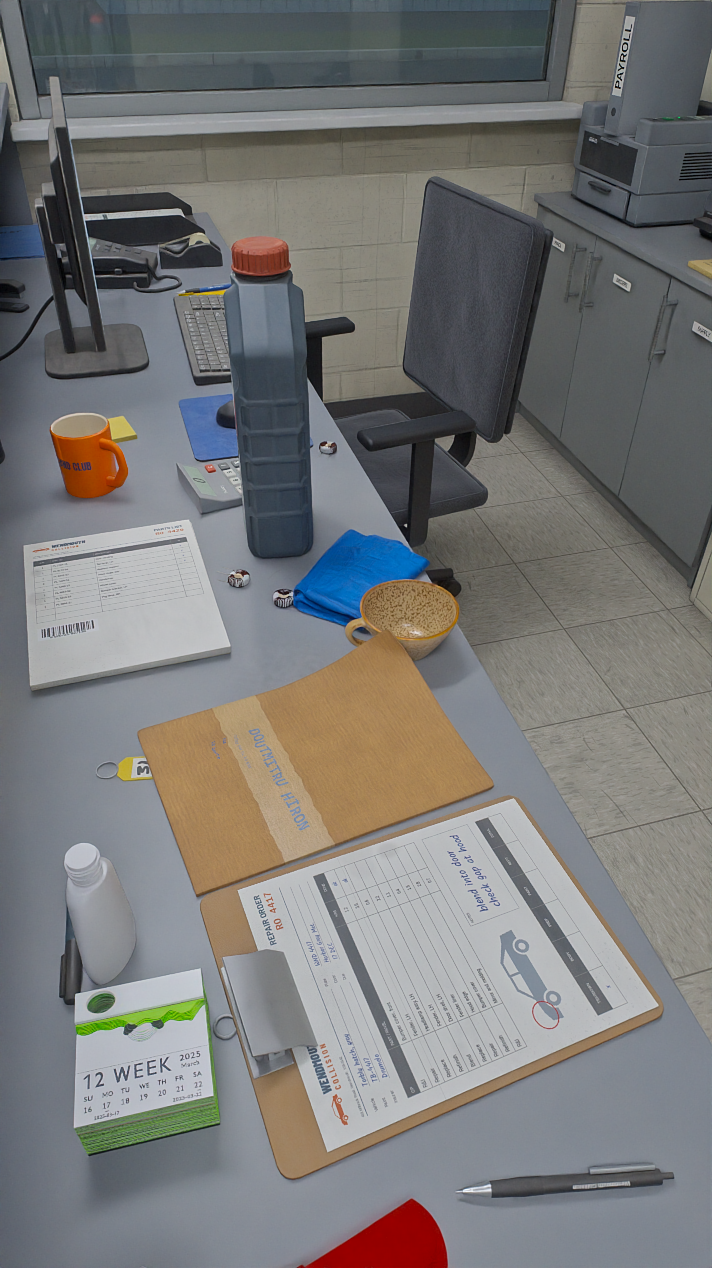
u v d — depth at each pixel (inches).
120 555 42.45
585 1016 24.92
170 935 27.00
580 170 100.92
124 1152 22.19
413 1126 22.64
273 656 37.47
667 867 63.53
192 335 64.40
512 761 32.83
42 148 89.43
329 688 35.36
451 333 71.00
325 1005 25.11
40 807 30.90
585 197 100.10
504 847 29.52
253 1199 21.39
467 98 98.69
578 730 74.42
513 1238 20.80
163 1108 21.31
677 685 79.01
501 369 65.72
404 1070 23.70
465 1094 23.26
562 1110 23.08
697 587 87.51
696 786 69.62
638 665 81.13
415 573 41.70
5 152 87.42
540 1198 21.47
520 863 29.02
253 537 42.52
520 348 64.47
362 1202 21.36
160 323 69.26
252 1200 21.38
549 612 87.38
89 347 63.88
